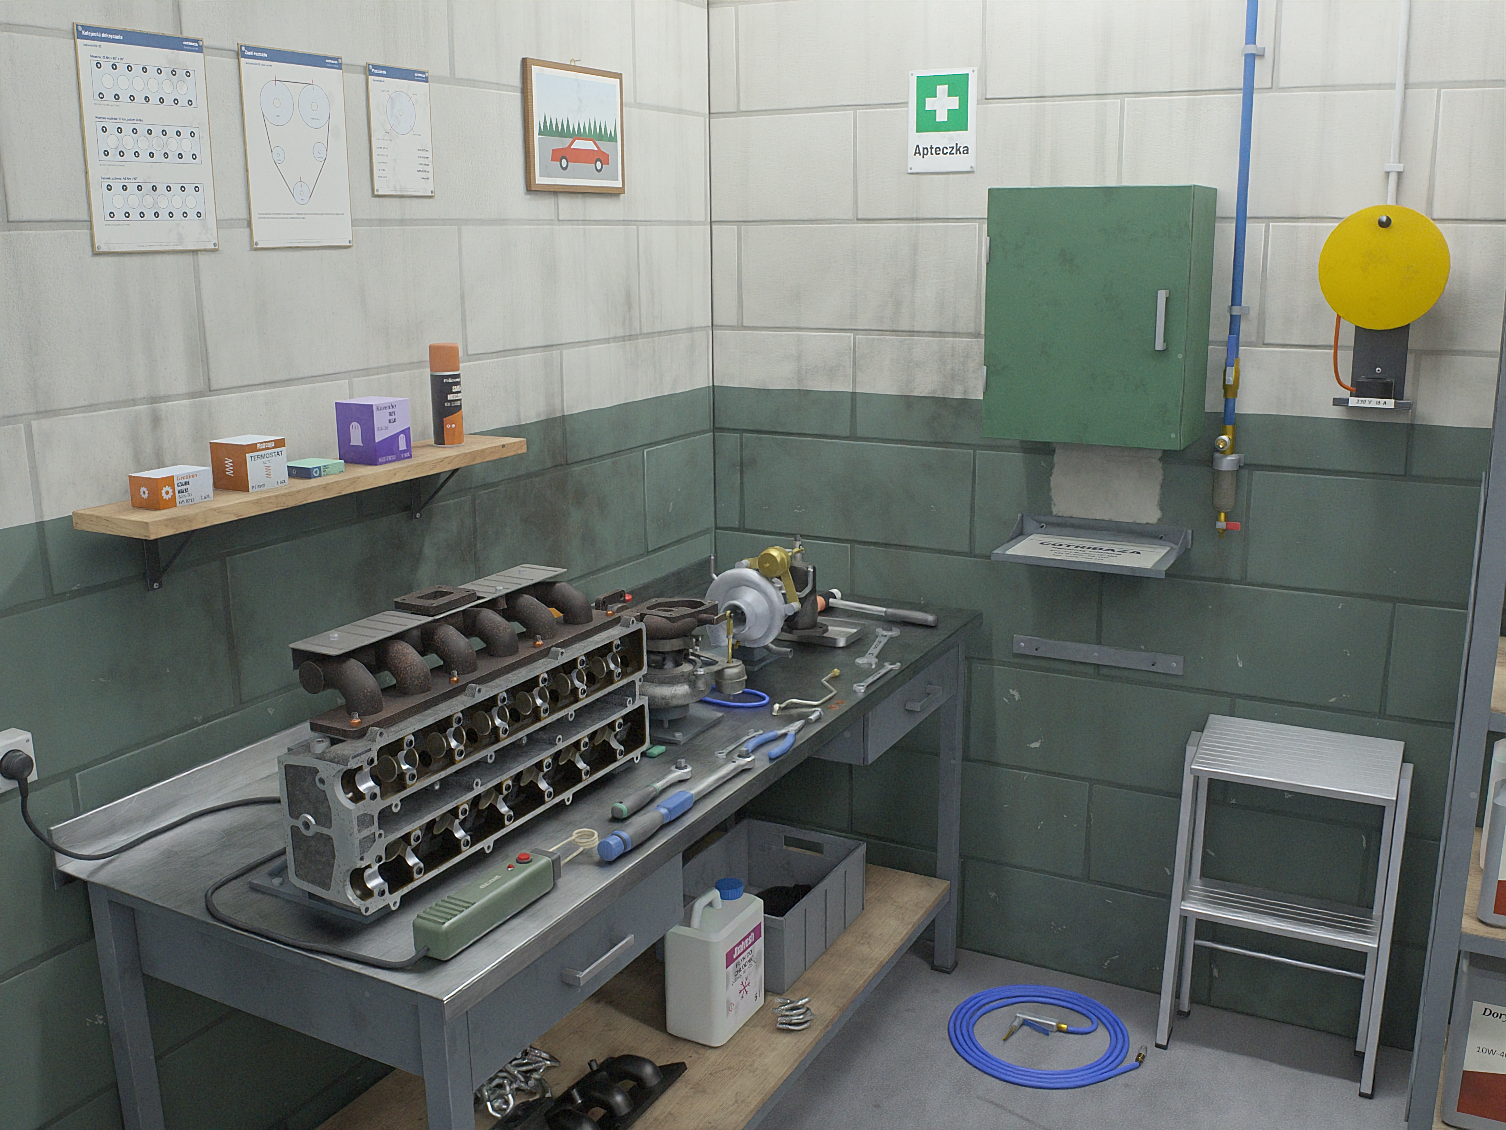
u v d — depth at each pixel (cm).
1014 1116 271.6
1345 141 260.5
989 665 318.1
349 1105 237.2
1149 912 311.7
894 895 313.8
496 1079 239.4
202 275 200.5
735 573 258.6
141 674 198.2
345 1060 244.3
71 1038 192.6
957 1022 302.9
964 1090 280.3
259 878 180.2
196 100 195.7
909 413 314.6
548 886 177.6
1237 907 285.2
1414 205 257.2
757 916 261.3
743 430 335.9
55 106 176.5
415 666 179.2
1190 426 270.9
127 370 191.0
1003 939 330.8
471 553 262.2
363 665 174.6
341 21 218.9
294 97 211.7
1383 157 257.9
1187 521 290.0
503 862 176.7
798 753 230.2
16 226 173.8
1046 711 313.7
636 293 303.2
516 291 266.1
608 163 286.4
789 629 279.2
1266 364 275.8
